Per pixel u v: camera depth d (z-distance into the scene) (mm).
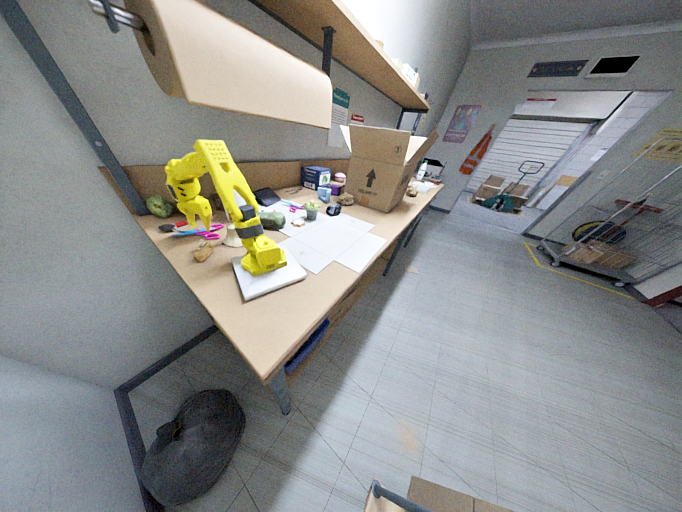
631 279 2043
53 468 424
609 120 4027
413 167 892
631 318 1707
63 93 355
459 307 1545
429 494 562
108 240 544
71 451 481
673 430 969
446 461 767
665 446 906
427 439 817
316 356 1060
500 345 1279
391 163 716
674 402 1095
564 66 2277
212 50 354
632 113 4030
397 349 1159
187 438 525
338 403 887
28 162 388
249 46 403
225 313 302
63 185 436
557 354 1275
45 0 329
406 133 582
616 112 3935
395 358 1109
